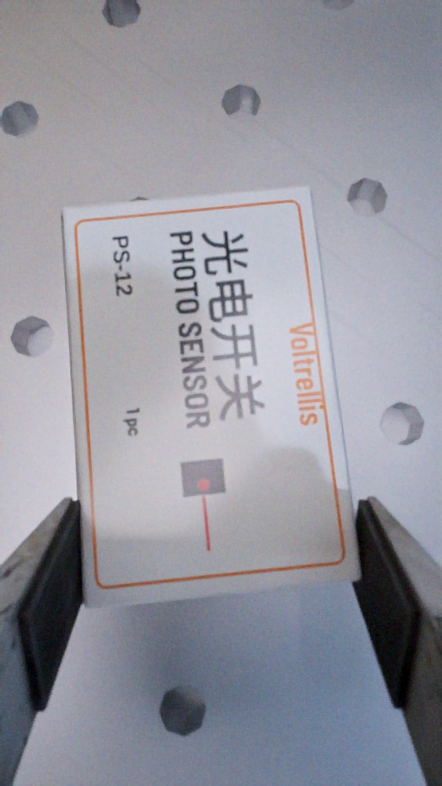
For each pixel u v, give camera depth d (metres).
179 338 0.114
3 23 0.167
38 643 0.084
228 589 0.106
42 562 0.092
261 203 0.119
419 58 0.165
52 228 0.157
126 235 0.118
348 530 0.108
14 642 0.080
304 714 0.136
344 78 0.164
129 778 0.134
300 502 0.109
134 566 0.107
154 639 0.139
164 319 0.115
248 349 0.114
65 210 0.119
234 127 0.161
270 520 0.108
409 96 0.163
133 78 0.164
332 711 0.136
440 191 0.158
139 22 0.167
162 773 0.134
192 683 0.138
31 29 0.167
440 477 0.145
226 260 0.117
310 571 0.107
